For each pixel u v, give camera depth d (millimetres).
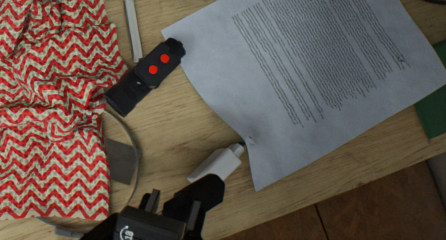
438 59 777
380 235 1539
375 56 786
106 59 778
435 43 792
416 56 779
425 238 1534
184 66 789
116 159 764
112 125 774
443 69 774
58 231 727
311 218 1553
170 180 758
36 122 760
